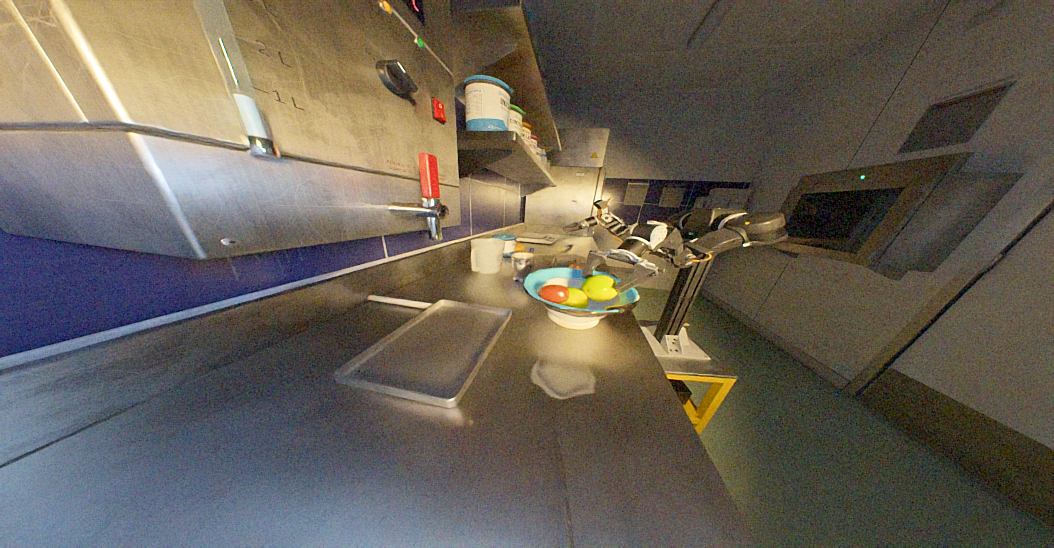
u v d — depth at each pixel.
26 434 0.172
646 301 2.157
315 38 0.169
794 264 1.493
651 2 1.093
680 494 0.172
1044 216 0.728
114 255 0.212
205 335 0.252
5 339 0.175
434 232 0.267
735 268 2.010
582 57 1.516
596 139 1.499
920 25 1.081
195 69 0.121
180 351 0.237
